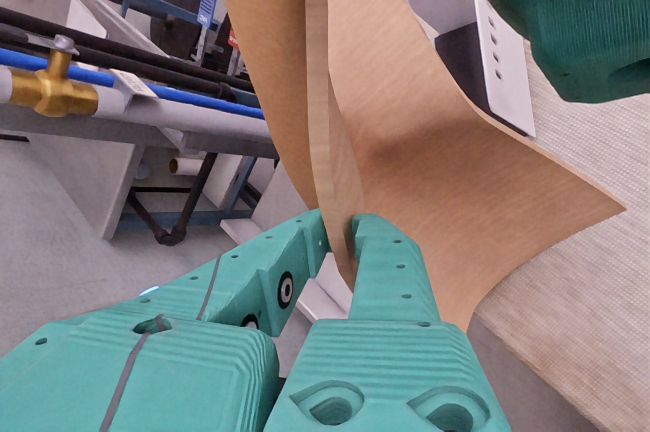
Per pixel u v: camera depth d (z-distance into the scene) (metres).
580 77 0.072
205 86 0.743
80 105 0.456
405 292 0.073
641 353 0.235
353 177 0.112
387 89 0.194
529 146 0.189
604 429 0.250
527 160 0.198
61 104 0.435
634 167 0.233
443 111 0.182
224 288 0.078
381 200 0.238
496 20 0.204
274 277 0.087
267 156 0.894
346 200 0.106
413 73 0.185
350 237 0.111
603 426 0.250
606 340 0.245
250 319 0.082
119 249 1.071
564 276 0.255
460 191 0.224
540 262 0.262
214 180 1.295
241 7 0.163
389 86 0.193
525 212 0.234
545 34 0.063
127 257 1.061
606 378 0.246
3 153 1.165
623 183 0.236
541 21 0.063
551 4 0.062
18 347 0.060
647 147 0.230
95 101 0.468
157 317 0.052
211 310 0.071
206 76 0.822
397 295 0.072
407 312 0.067
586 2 0.060
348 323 0.050
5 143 1.207
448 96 0.178
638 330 0.236
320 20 0.078
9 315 0.780
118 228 1.031
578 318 0.252
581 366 0.252
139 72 0.646
